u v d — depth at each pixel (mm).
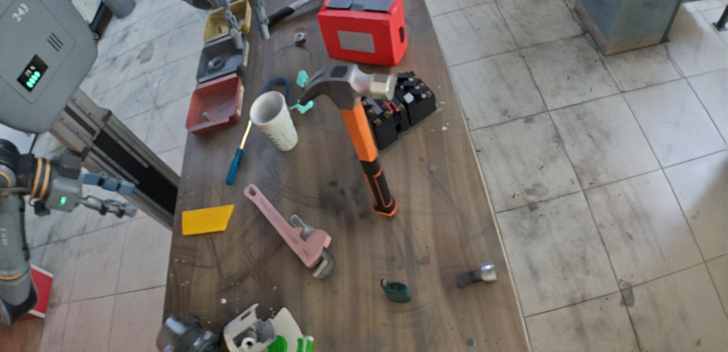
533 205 1499
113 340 1697
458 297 597
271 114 810
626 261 1295
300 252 688
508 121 1716
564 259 1367
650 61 1658
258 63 1002
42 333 1830
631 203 1386
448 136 743
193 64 2568
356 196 733
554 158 1567
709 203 1283
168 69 2633
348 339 610
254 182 813
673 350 1106
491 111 1760
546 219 1458
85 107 941
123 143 1072
